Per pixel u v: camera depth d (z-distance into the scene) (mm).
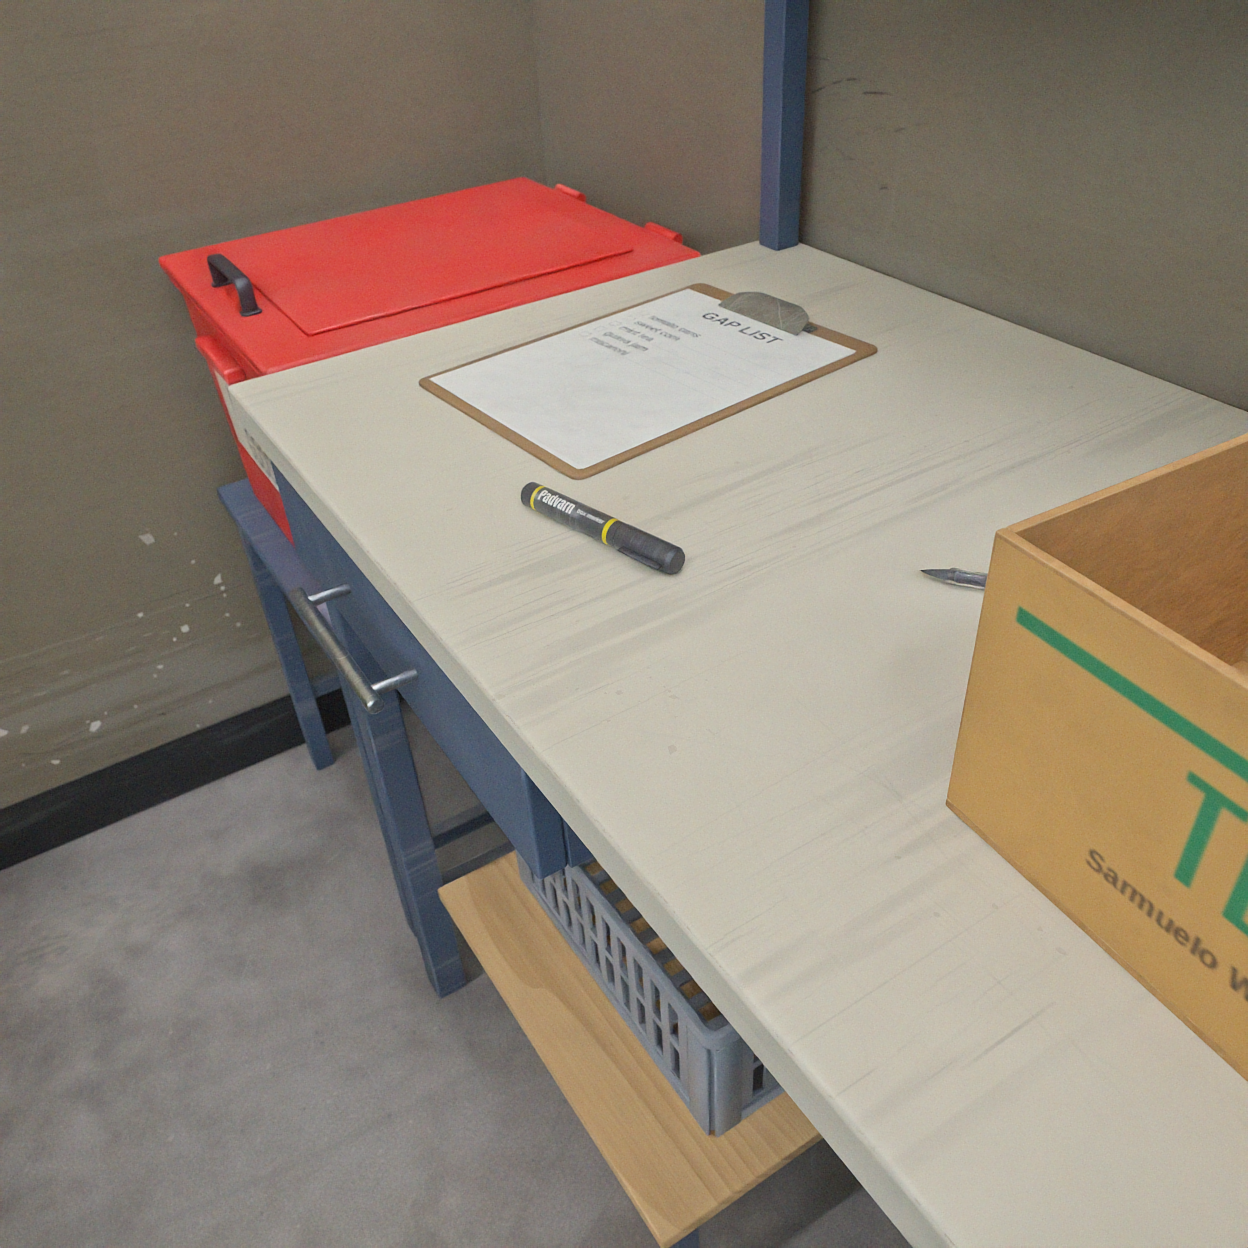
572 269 1174
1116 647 374
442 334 985
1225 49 721
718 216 1252
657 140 1299
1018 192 897
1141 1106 383
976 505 706
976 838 484
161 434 1449
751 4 1081
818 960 438
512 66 1458
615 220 1303
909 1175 368
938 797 505
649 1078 1098
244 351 1048
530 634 620
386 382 908
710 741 542
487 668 598
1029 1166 369
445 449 806
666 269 1090
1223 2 711
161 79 1248
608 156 1403
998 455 756
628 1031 1141
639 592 648
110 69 1217
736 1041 963
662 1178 1018
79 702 1576
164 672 1626
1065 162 851
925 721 546
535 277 1160
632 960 1056
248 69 1291
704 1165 1025
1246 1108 381
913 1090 392
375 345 1046
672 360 900
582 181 1481
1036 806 441
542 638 617
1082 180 844
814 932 449
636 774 527
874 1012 418
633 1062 1113
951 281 993
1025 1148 373
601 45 1326
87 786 1649
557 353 924
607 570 668
